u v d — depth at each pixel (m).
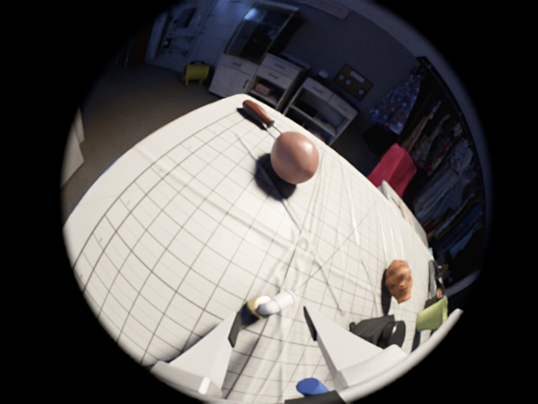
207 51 1.845
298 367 0.086
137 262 0.086
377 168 1.402
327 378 0.078
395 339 0.073
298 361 0.091
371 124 1.994
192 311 0.090
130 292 0.067
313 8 0.968
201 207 0.146
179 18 1.076
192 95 1.860
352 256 0.201
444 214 1.718
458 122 0.870
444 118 0.990
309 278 0.155
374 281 0.193
